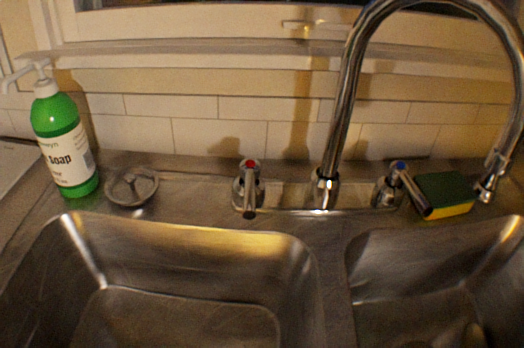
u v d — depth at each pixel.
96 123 0.486
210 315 0.408
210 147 0.471
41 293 0.320
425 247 0.315
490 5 0.136
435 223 0.301
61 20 0.442
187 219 0.363
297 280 0.332
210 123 0.448
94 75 0.449
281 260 0.350
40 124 0.333
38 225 0.351
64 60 0.398
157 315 0.410
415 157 0.419
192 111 0.443
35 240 0.331
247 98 0.418
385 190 0.331
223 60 0.362
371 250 0.328
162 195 0.404
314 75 0.392
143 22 0.425
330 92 0.400
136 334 0.378
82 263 0.415
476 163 0.384
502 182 0.326
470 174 0.361
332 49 0.359
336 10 0.371
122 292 0.448
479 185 0.317
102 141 0.504
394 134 0.406
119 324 0.393
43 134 0.340
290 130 0.432
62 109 0.344
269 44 0.384
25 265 0.303
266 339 0.362
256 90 0.418
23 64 0.413
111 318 0.402
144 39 0.439
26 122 0.517
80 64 0.397
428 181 0.332
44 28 0.421
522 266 0.226
